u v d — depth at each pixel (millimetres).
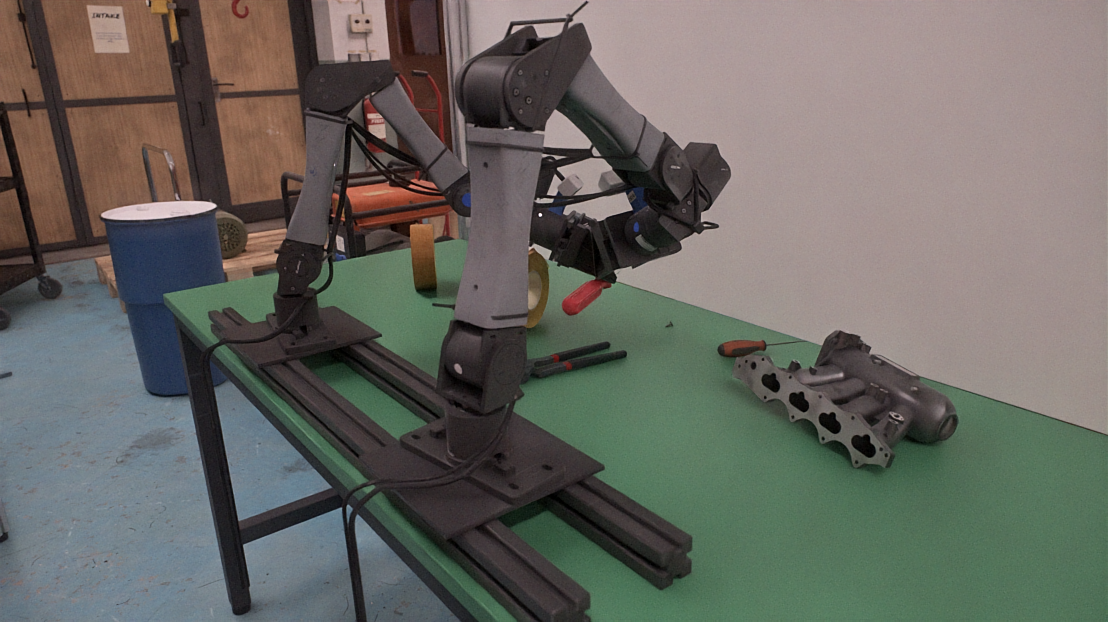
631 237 1039
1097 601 663
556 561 733
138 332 2944
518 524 792
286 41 6004
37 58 5073
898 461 891
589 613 664
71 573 1994
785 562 723
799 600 673
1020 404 1012
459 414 784
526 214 759
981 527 767
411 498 758
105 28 5266
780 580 699
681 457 912
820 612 658
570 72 757
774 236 1265
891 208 1095
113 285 4139
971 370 1054
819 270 1211
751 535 764
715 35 1272
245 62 5859
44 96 5144
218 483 1719
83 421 2835
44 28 5059
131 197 5601
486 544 694
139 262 2822
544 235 1213
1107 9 847
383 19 6032
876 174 1102
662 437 960
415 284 1538
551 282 1612
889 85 1059
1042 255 952
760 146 1249
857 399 943
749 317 1344
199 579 1958
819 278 1214
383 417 1033
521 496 741
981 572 702
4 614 1852
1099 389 934
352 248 2393
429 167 1159
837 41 1105
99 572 1995
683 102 1358
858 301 1168
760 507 810
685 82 1345
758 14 1199
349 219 2365
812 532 766
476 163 756
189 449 2611
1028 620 643
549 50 730
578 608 623
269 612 1835
